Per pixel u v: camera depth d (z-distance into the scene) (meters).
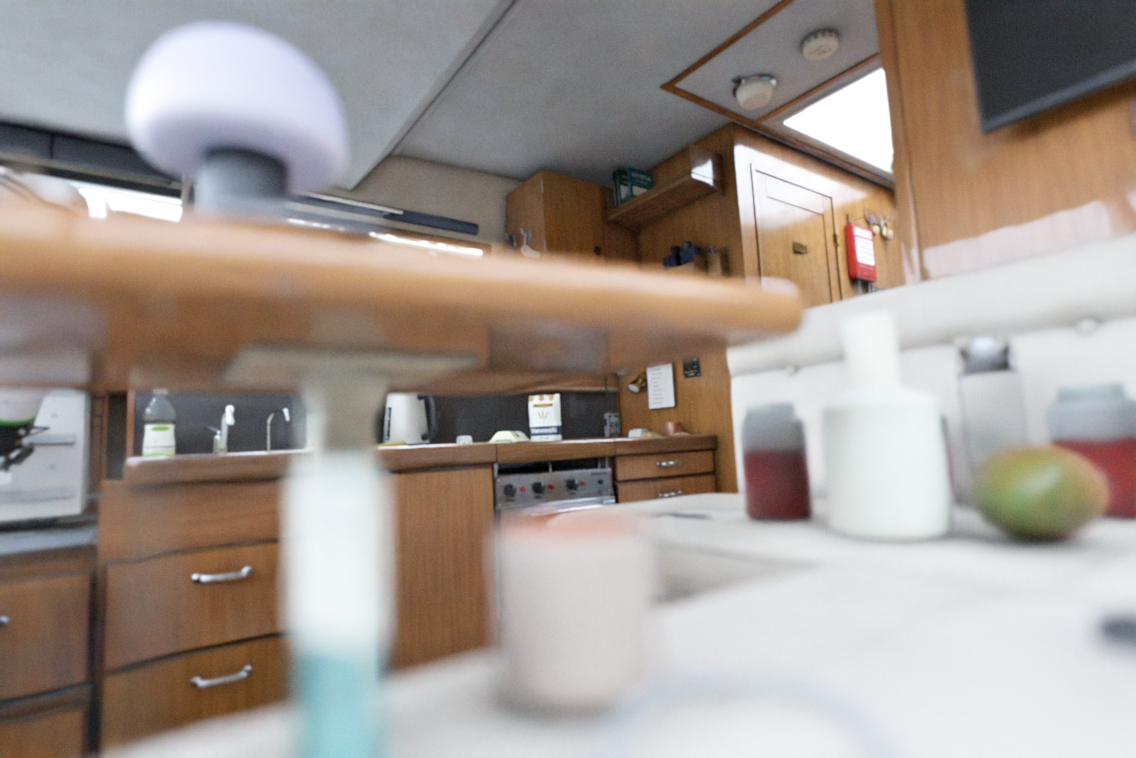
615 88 2.086
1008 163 1.093
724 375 2.344
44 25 1.375
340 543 0.199
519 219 2.637
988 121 1.052
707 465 2.338
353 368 0.620
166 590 1.298
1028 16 1.007
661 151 2.562
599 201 2.659
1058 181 1.032
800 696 0.274
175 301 0.348
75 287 0.317
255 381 0.684
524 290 0.430
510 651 0.279
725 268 2.324
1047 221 1.044
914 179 1.225
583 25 1.762
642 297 0.479
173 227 0.332
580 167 2.673
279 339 0.492
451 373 0.759
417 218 2.488
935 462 0.675
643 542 0.289
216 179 0.545
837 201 2.742
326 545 0.197
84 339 0.456
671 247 2.495
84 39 1.428
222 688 1.336
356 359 0.564
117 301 0.342
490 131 2.315
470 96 2.072
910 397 0.680
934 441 0.679
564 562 0.269
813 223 2.615
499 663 0.290
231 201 0.542
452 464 1.704
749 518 0.917
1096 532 0.673
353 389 0.624
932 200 1.196
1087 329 0.911
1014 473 0.588
